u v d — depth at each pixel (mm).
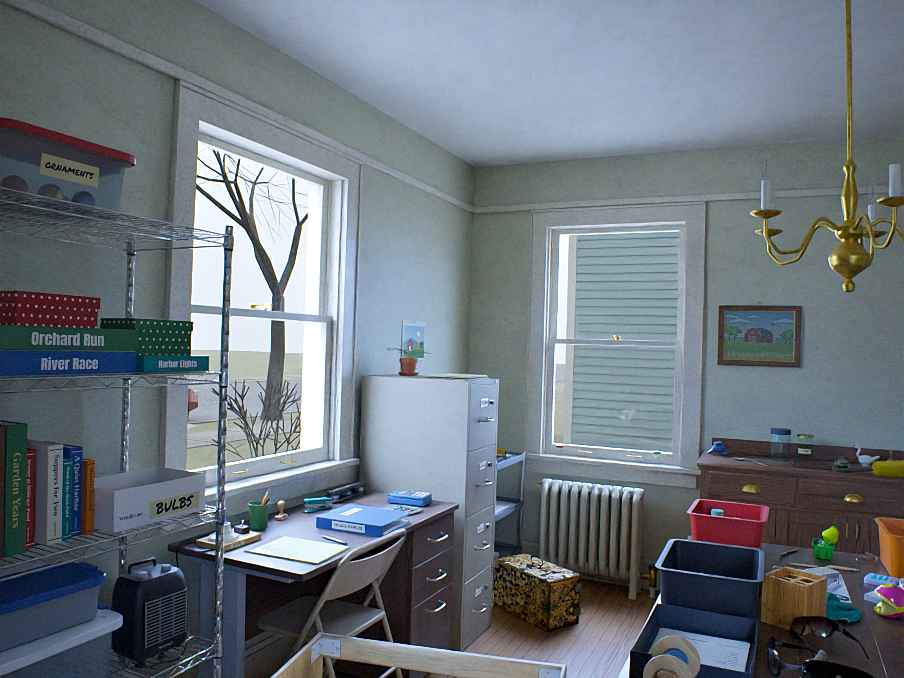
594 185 4565
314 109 3244
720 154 4231
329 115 3353
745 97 3370
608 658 3326
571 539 4311
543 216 4690
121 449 2258
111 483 1984
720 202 4226
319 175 3408
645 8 2524
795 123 3714
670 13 2552
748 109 3536
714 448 4004
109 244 2208
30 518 1602
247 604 2611
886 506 3381
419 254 4221
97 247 2219
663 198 4349
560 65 3084
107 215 1696
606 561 4294
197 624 2640
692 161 4302
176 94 2478
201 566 2439
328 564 2327
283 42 2921
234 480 2876
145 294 2399
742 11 2506
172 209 2469
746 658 1619
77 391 2165
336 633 2488
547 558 4442
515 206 4772
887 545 2290
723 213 4217
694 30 2681
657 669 1273
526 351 4739
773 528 3613
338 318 3482
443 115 3826
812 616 1770
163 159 2452
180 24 2498
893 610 1875
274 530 2701
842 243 1781
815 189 3976
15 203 1479
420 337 4245
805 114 3564
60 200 1577
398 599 2935
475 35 2809
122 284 2311
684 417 4268
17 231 1973
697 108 3559
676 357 4355
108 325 1949
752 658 1630
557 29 2728
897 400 3792
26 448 1571
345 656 2218
